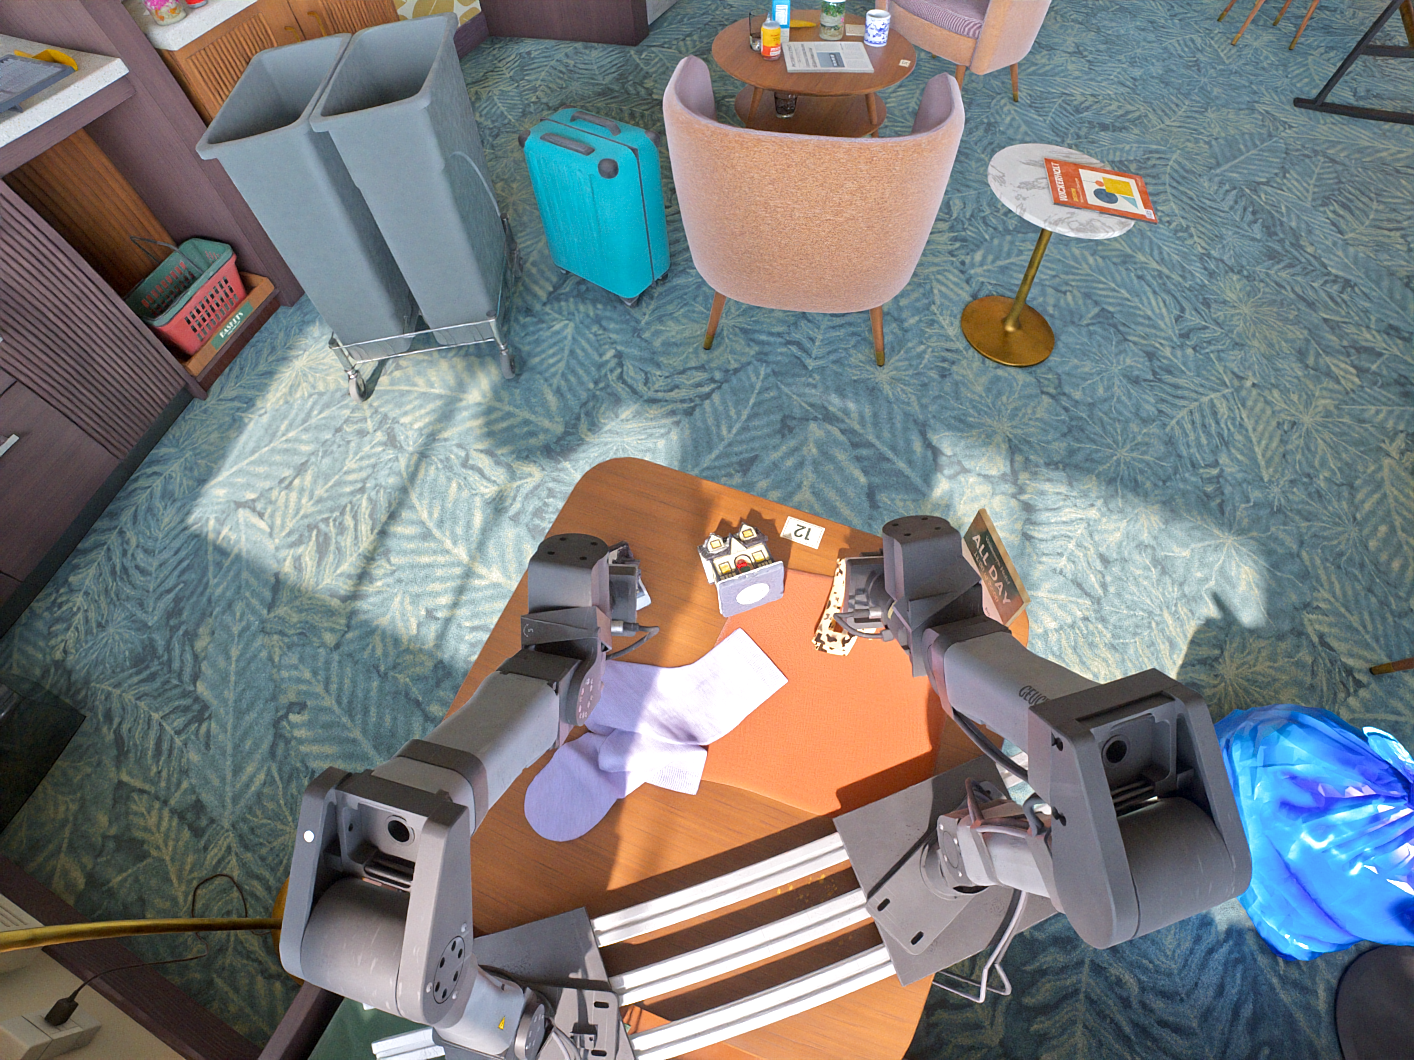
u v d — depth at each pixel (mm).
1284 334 2025
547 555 572
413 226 1554
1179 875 292
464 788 365
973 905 642
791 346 2031
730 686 800
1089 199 1521
